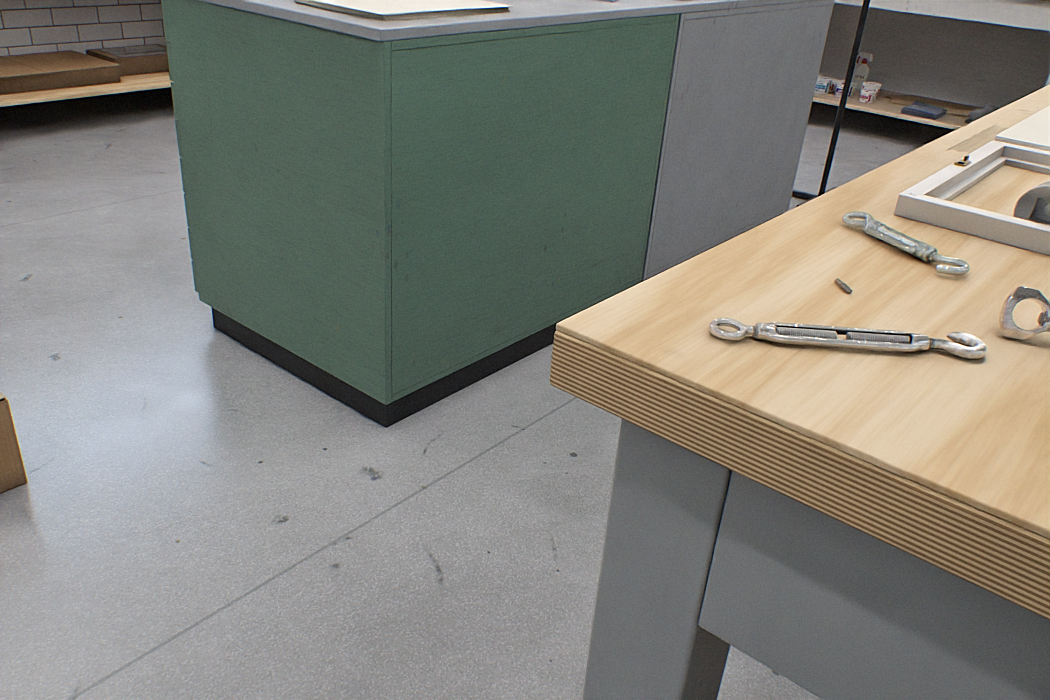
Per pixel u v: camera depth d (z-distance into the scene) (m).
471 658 1.403
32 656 1.348
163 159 3.659
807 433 0.381
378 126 1.654
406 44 1.616
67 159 3.570
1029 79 5.000
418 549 1.624
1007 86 5.082
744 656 1.446
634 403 0.438
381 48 1.582
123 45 4.675
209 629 1.419
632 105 2.277
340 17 1.653
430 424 2.003
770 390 0.408
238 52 1.866
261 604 1.476
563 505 1.771
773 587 0.456
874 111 4.836
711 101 2.601
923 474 0.355
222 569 1.543
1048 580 0.333
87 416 1.937
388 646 1.413
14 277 2.545
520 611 1.502
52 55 4.187
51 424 1.900
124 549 1.571
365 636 1.429
